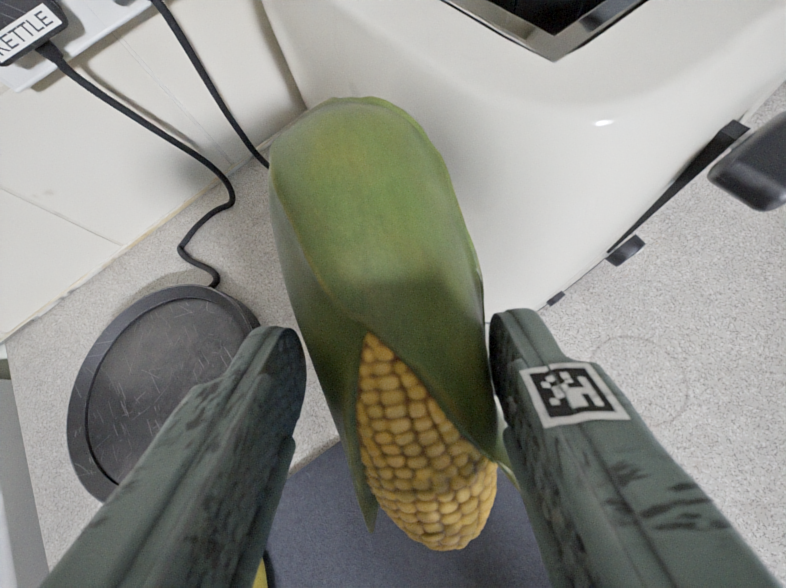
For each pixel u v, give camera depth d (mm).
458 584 193
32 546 266
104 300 328
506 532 198
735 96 90
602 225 114
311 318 80
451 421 76
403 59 101
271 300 292
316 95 191
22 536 265
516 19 93
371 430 77
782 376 204
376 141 78
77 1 190
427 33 99
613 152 85
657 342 224
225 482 52
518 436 73
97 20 201
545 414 54
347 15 114
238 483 59
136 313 293
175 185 333
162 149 301
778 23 81
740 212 245
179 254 323
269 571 213
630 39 84
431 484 77
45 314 336
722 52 79
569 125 82
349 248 71
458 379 75
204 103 296
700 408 206
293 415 89
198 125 308
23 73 197
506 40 91
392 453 77
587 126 81
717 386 209
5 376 371
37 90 223
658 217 256
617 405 53
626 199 104
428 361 72
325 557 210
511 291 169
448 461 76
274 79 320
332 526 216
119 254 344
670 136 86
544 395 57
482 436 76
